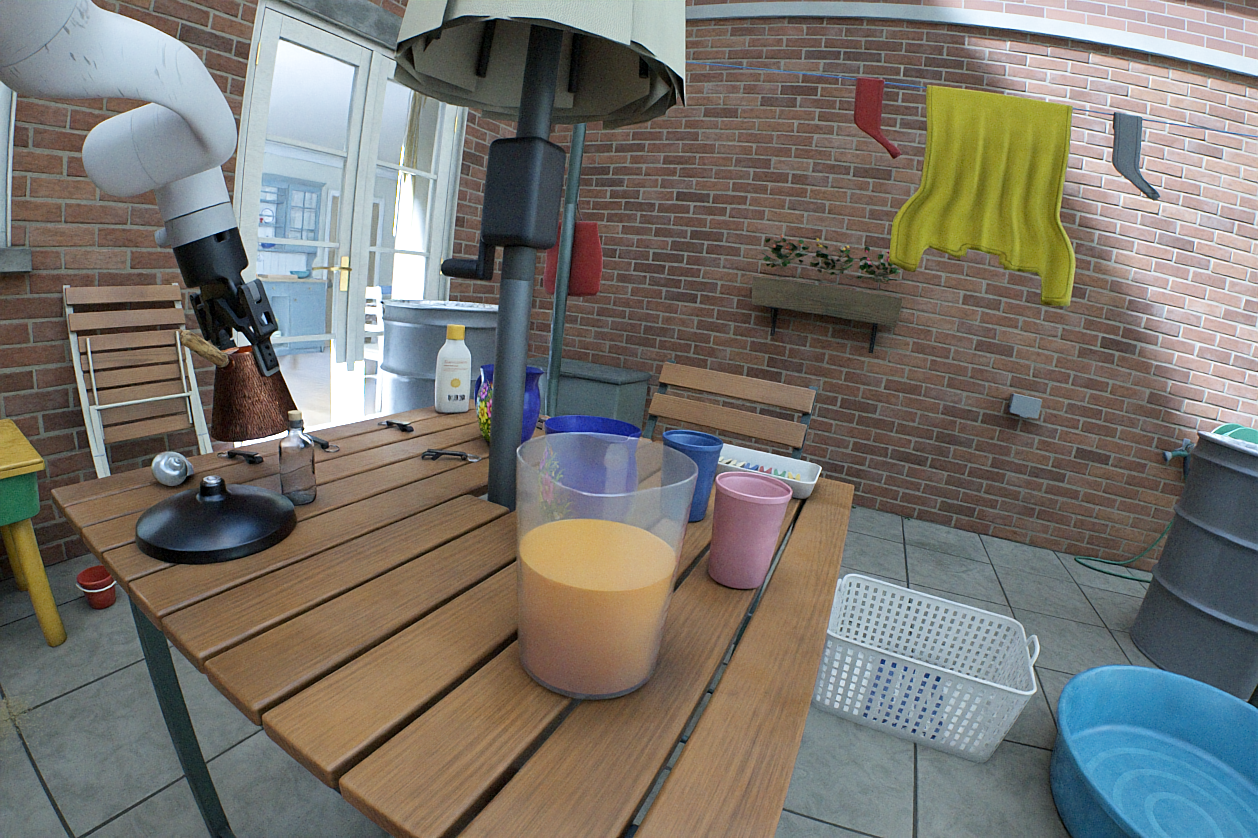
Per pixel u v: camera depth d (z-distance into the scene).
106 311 1.410
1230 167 1.837
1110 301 2.268
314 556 0.454
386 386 2.437
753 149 2.908
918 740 1.222
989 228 1.378
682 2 0.479
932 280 2.654
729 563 0.496
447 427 0.928
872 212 2.715
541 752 0.287
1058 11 2.046
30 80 0.219
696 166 3.064
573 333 3.600
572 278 1.990
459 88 0.606
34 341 1.209
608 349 3.519
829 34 2.587
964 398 2.696
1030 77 2.205
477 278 0.614
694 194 3.101
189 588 0.365
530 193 0.544
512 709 0.318
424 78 0.566
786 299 2.836
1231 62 1.689
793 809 1.027
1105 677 1.216
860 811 1.019
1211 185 1.907
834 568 0.563
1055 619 1.868
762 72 2.789
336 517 0.536
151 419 1.635
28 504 0.941
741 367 3.187
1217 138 1.836
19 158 1.035
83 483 0.491
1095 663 1.561
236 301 0.500
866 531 2.671
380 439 0.814
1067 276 1.300
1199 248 2.000
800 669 0.388
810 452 3.107
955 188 1.401
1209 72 1.773
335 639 0.351
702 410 1.401
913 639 1.541
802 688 0.366
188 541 0.401
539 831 0.234
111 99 1.224
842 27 2.549
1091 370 2.375
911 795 1.058
